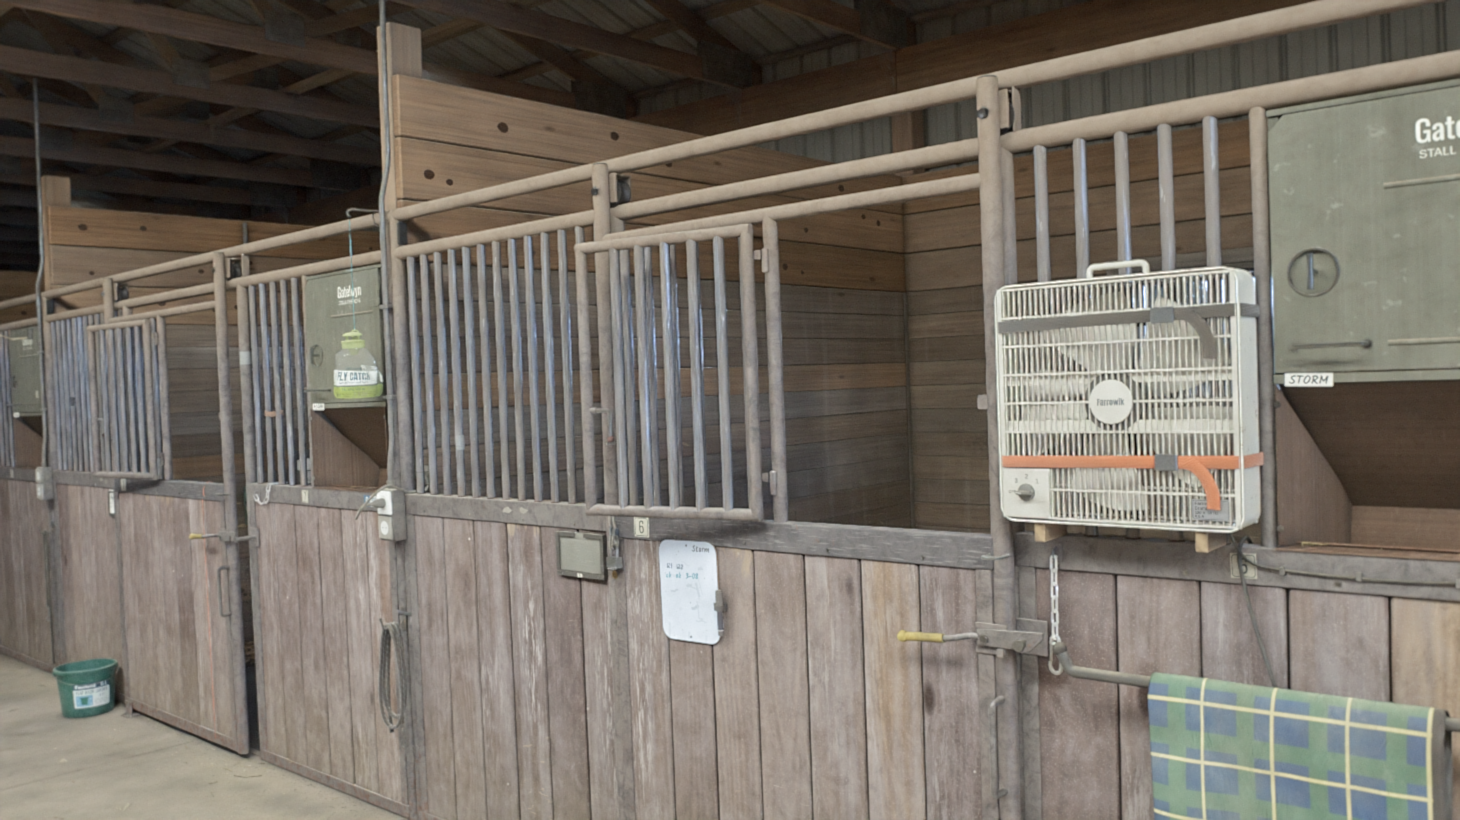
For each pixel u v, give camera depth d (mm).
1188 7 5684
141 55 9362
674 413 3074
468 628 3982
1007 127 2545
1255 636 2255
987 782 2592
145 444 5475
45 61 6614
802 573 2927
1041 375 2422
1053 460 2394
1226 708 2180
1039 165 2520
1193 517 2212
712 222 3071
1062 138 2476
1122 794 2453
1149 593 2396
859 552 2797
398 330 4181
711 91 8076
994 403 2540
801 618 2933
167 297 5467
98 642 6271
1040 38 6211
